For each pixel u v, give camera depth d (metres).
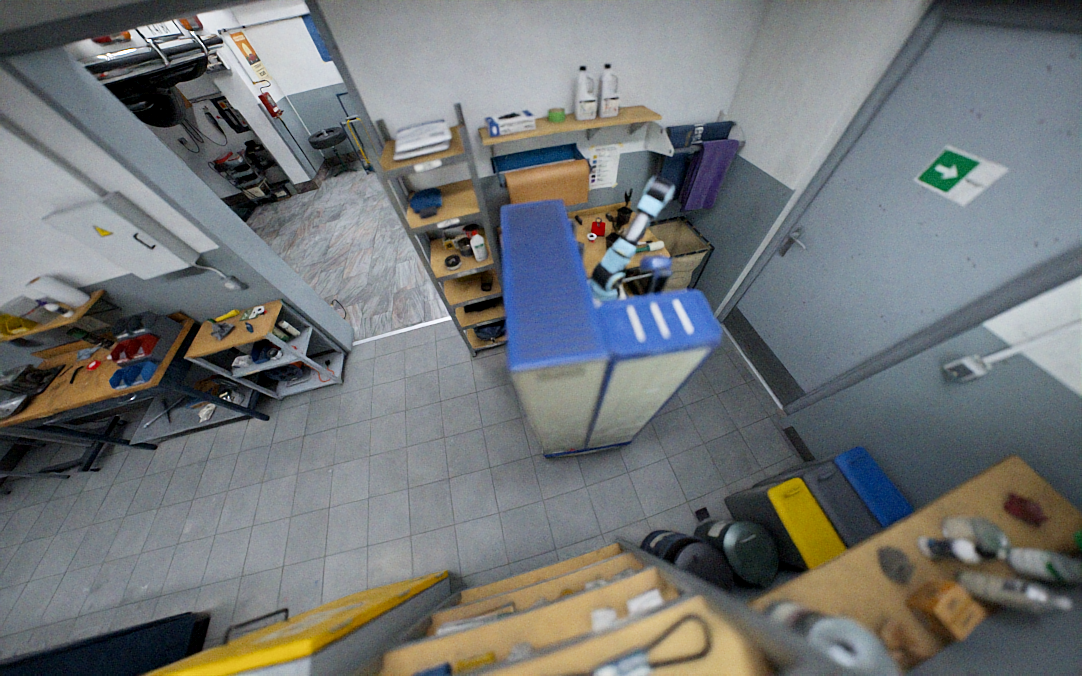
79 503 1.784
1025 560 0.615
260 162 4.206
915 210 1.025
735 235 1.911
